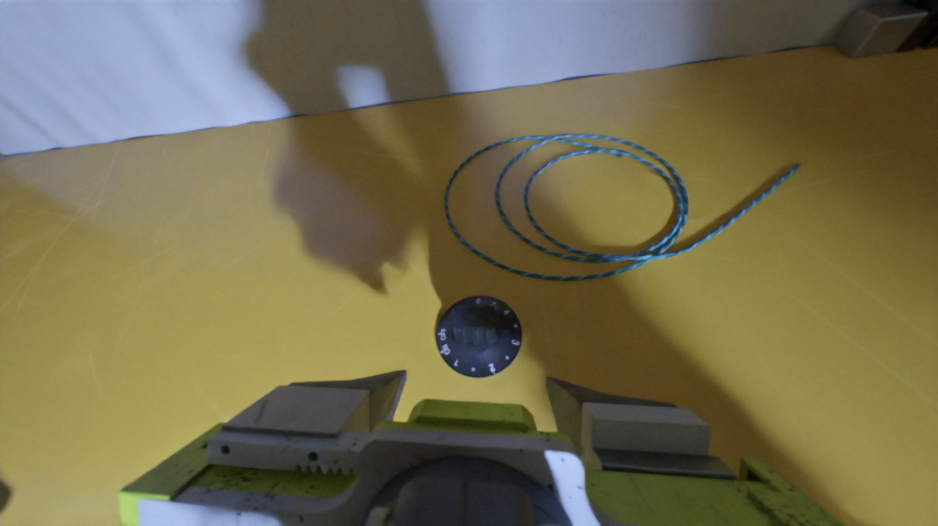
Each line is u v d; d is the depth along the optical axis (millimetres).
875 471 150
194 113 486
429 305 244
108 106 488
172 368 247
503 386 200
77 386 252
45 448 225
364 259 283
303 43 394
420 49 394
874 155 259
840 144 272
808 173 259
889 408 163
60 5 375
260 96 457
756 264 220
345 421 99
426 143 377
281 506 80
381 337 234
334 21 377
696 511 81
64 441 226
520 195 299
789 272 213
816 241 223
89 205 420
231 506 79
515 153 338
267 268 296
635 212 265
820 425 163
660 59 385
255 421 98
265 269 295
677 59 386
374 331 238
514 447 73
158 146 494
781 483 89
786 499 83
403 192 330
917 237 213
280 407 106
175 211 378
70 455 219
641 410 109
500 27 371
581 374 196
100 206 414
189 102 472
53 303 316
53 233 393
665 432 102
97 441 222
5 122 519
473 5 354
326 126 443
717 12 348
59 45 416
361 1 361
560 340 211
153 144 501
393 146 385
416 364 217
